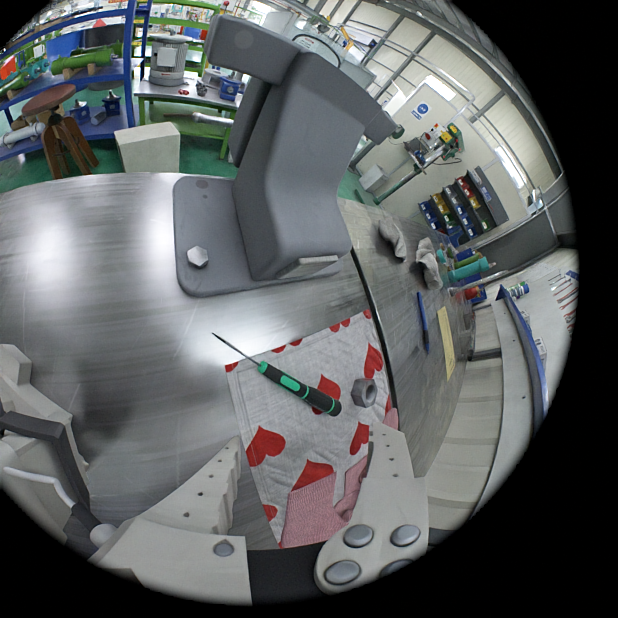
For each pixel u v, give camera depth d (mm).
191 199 152
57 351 80
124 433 79
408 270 321
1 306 63
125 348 103
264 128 98
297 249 103
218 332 133
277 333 151
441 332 317
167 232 146
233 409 114
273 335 149
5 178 550
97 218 124
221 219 156
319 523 76
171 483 74
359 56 5397
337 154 109
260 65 62
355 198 2189
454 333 383
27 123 508
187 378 111
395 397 181
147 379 101
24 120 463
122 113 957
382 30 3301
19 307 73
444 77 2431
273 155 98
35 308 80
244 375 126
